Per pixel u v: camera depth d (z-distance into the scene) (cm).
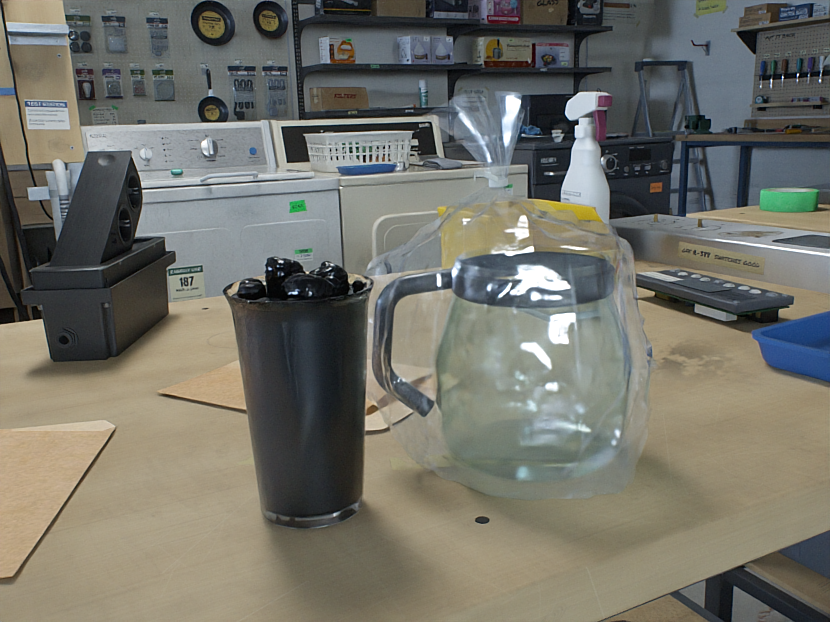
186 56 518.7
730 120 641.3
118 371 78.9
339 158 302.0
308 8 552.8
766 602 155.1
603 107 123.3
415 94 603.6
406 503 50.0
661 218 138.6
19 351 87.1
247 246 244.4
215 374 75.8
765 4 573.8
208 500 51.3
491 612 40.0
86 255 82.9
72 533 47.8
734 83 633.6
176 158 287.9
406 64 547.3
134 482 54.3
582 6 611.0
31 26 229.9
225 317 99.3
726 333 85.3
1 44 235.9
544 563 42.9
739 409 63.9
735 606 181.6
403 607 39.5
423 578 41.9
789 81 589.4
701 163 672.3
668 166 319.7
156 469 56.2
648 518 47.3
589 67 620.7
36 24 230.4
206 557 44.6
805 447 56.5
